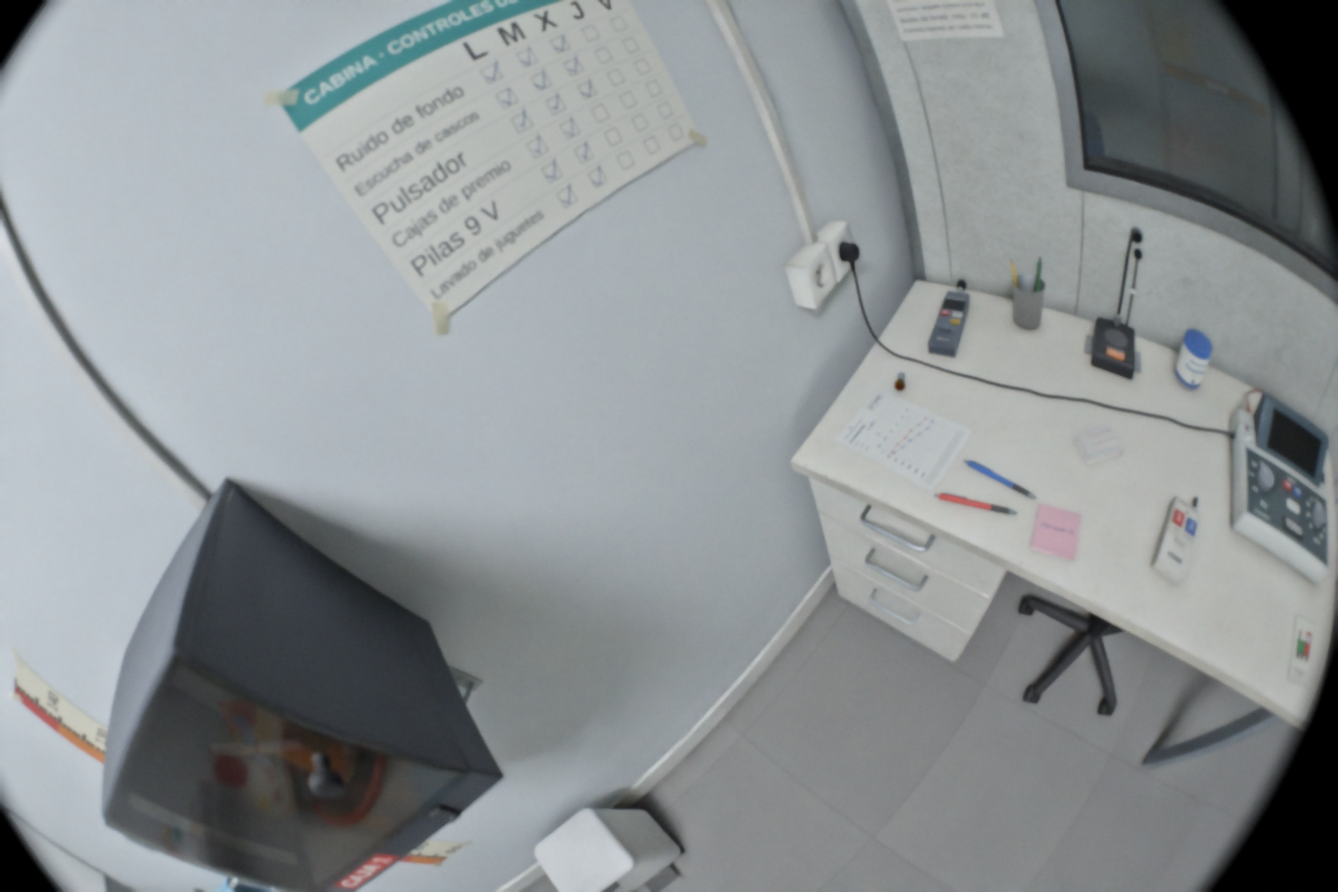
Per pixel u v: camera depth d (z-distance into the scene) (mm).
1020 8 287
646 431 636
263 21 189
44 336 145
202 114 199
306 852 208
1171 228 314
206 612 187
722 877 812
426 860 656
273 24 198
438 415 454
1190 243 288
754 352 723
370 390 401
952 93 529
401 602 487
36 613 145
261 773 177
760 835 866
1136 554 342
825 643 1177
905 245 969
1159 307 424
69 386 182
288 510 377
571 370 535
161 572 287
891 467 667
